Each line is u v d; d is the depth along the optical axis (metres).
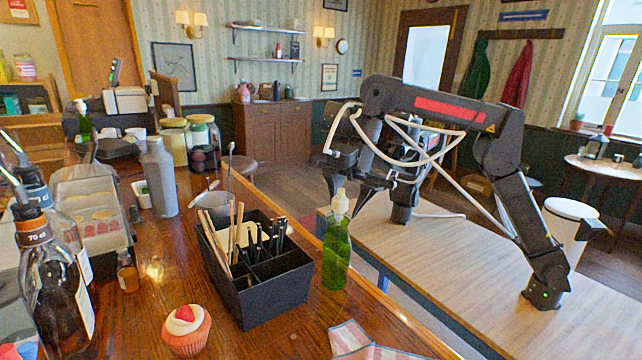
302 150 4.299
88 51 2.592
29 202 0.392
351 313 0.601
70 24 2.502
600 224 1.961
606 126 2.932
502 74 3.588
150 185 0.850
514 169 0.537
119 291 0.624
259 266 0.579
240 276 0.588
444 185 3.973
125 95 1.759
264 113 3.763
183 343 0.472
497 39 3.549
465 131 0.542
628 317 0.636
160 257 0.731
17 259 0.940
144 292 0.625
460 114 0.537
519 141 0.518
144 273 0.677
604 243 2.841
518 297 0.675
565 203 2.167
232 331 0.549
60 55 2.478
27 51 2.673
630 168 2.562
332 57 4.545
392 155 0.734
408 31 4.473
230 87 3.812
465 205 3.449
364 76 5.036
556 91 3.203
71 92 2.549
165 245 0.776
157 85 1.895
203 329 0.493
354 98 5.044
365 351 0.506
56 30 2.444
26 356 0.656
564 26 3.051
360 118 0.575
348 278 0.695
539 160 3.449
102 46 2.642
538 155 3.448
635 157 2.821
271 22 3.838
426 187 3.881
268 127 3.862
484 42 3.620
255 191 1.101
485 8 3.600
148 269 0.690
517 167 0.548
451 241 0.872
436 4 4.071
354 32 4.625
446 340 1.770
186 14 3.154
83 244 0.543
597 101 3.071
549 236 0.586
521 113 0.502
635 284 2.317
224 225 0.720
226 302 0.604
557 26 3.095
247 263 0.572
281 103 3.837
